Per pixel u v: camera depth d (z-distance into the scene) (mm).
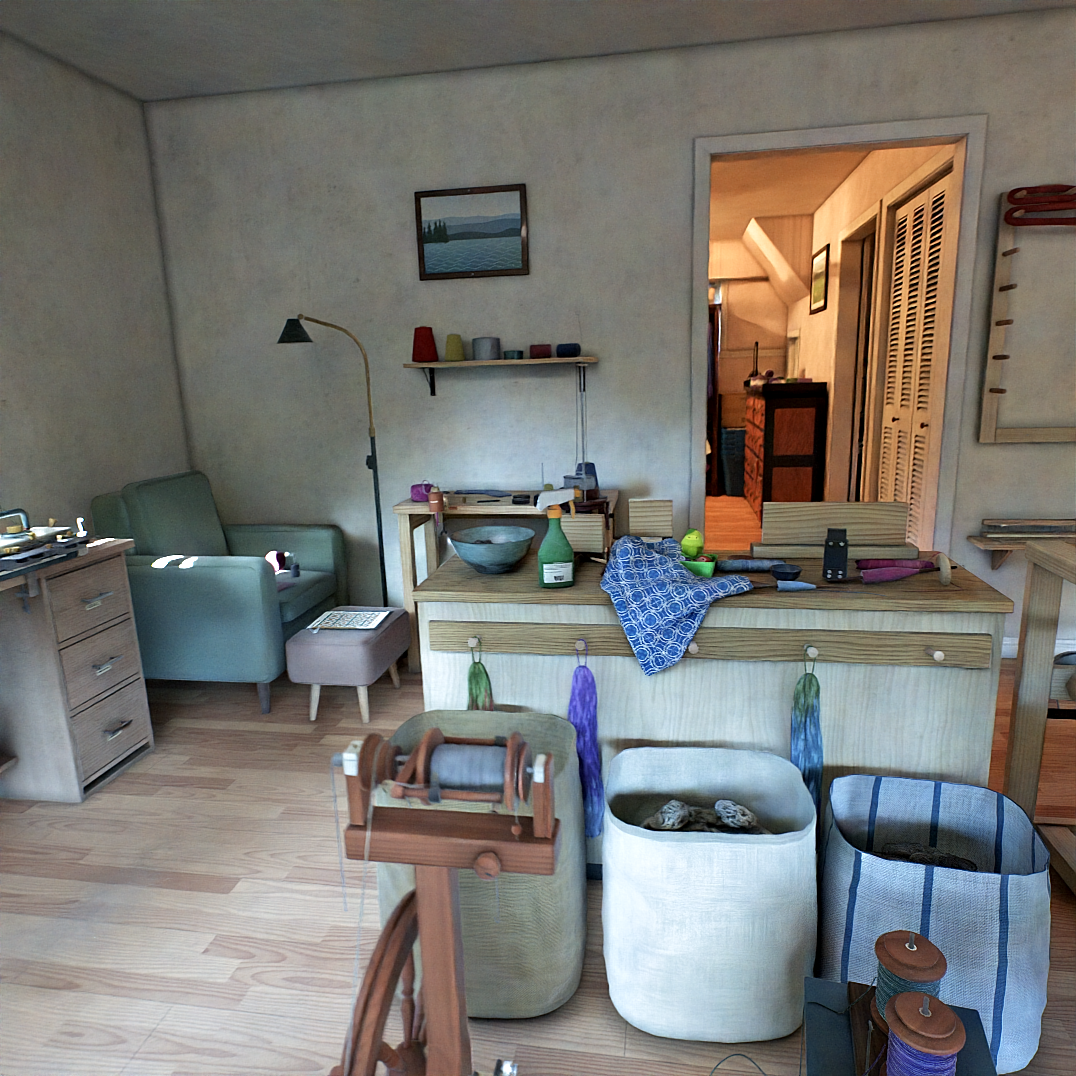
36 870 1971
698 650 1654
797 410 5591
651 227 3040
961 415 2991
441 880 896
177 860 1994
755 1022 1361
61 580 2202
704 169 2952
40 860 2012
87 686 2303
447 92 3056
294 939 1698
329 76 3048
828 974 1402
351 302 3308
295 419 3470
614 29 2711
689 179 2979
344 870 1931
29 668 2205
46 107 2762
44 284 2758
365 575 3582
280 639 2817
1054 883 1800
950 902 1255
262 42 2724
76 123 2902
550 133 3026
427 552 3426
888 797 1560
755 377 6305
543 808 856
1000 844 1482
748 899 1310
